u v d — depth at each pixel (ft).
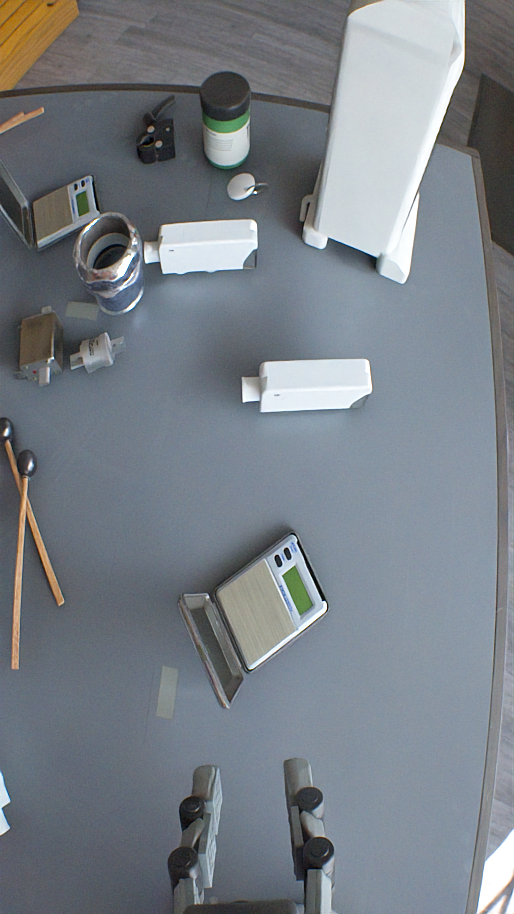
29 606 1.318
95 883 1.114
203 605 1.275
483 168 5.537
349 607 1.349
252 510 1.416
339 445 1.475
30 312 1.578
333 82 5.870
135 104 1.871
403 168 1.240
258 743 1.245
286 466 1.453
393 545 1.398
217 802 0.594
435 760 1.233
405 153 1.193
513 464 4.466
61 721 1.236
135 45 6.065
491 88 6.093
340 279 1.635
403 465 1.464
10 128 1.850
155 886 1.123
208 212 1.700
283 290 1.615
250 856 1.158
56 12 5.905
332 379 1.362
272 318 1.584
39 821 1.152
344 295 1.618
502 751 3.736
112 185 1.735
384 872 1.145
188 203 1.710
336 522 1.413
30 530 1.378
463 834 1.170
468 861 1.146
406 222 1.525
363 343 1.570
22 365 1.418
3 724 1.220
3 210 1.389
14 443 1.449
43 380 1.449
